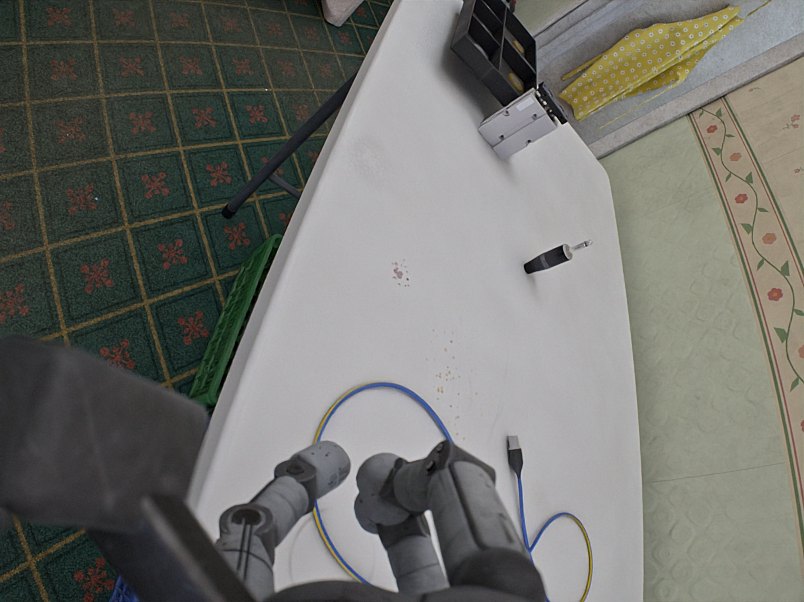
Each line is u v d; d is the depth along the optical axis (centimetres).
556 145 76.3
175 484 5.2
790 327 56.8
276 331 28.3
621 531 51.1
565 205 69.5
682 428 62.7
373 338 33.7
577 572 42.3
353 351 32.1
